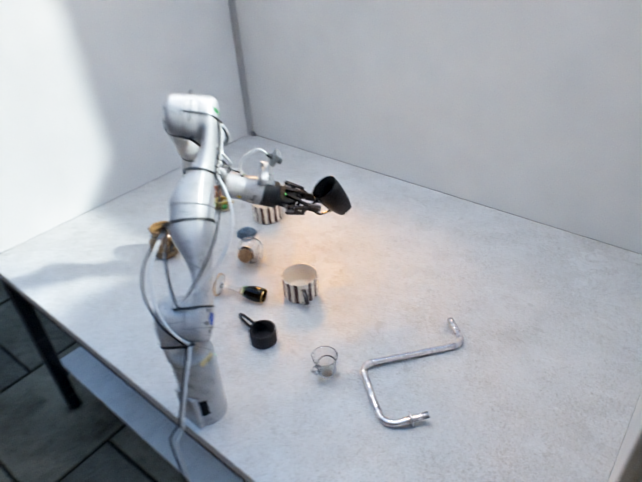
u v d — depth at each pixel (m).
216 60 2.192
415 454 1.071
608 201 1.568
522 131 1.633
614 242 1.617
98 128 1.879
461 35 1.609
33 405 2.170
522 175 1.705
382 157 2.045
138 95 1.961
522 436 1.093
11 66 1.592
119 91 1.895
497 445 1.079
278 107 2.284
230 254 1.683
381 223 1.790
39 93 1.681
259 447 1.102
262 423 1.150
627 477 0.424
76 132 1.820
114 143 1.948
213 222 1.054
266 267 1.617
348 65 1.936
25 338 2.505
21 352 2.429
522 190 1.731
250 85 2.331
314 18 1.931
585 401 1.157
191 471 1.636
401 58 1.780
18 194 1.734
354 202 1.915
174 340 1.001
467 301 1.445
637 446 0.403
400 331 1.362
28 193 1.758
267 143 2.386
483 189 1.824
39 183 1.777
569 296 1.442
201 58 2.129
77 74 1.757
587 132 1.510
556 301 1.428
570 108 1.508
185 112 1.040
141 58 1.921
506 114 1.639
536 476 1.020
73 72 1.744
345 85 1.990
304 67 2.077
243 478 1.078
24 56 1.611
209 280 1.024
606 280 1.489
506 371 1.237
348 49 1.901
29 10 1.580
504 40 1.534
